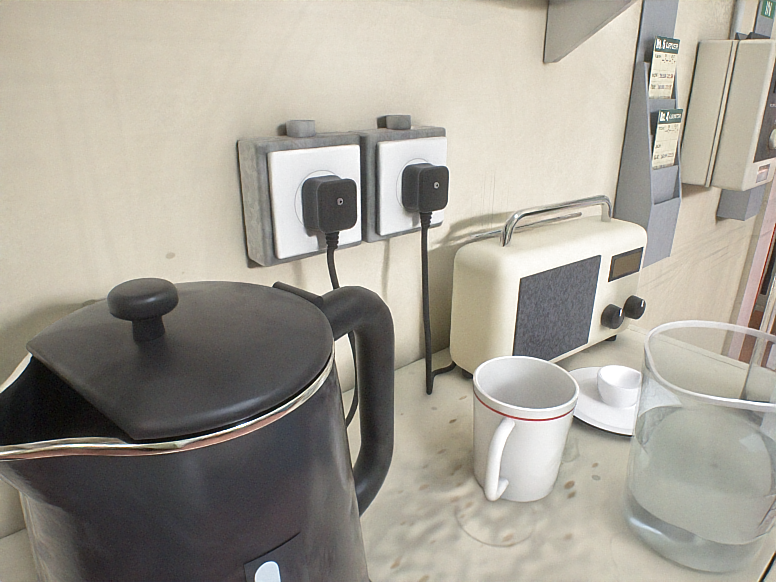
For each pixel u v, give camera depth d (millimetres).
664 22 788
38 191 335
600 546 375
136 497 157
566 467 455
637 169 806
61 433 226
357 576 235
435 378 594
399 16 478
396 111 508
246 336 194
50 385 213
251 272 456
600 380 527
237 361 179
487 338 531
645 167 796
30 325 354
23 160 325
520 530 390
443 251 611
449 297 643
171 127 378
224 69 391
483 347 539
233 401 163
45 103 323
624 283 622
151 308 178
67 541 165
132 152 366
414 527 394
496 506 413
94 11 326
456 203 602
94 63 335
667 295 1135
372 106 488
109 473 155
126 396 162
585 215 801
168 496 159
